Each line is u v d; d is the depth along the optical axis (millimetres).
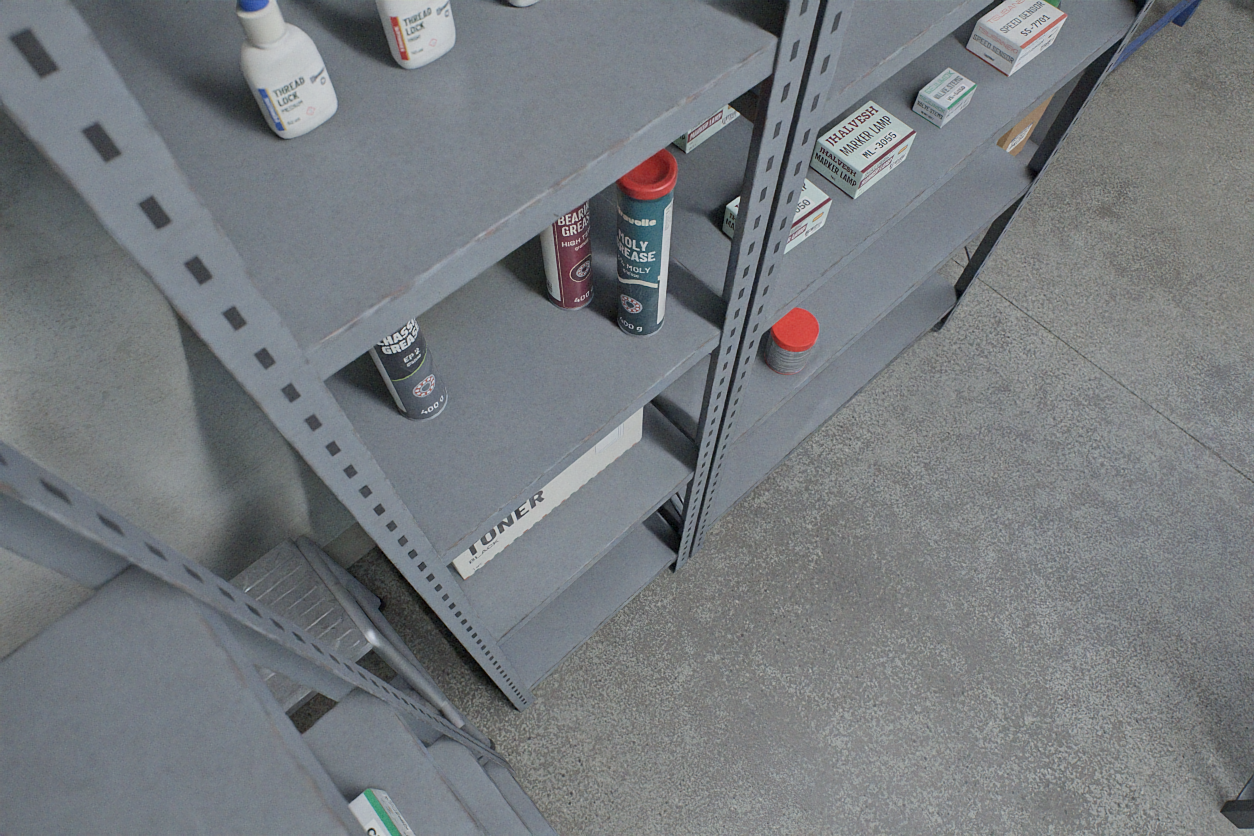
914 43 749
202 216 347
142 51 566
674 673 1664
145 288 929
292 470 1371
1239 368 2004
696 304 932
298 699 1160
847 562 1773
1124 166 2304
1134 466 1882
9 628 1154
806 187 1040
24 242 798
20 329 857
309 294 475
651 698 1641
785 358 1339
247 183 513
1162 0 2631
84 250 847
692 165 1121
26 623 1171
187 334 1017
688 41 576
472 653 1090
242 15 459
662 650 1684
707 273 1038
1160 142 2347
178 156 523
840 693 1649
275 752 362
